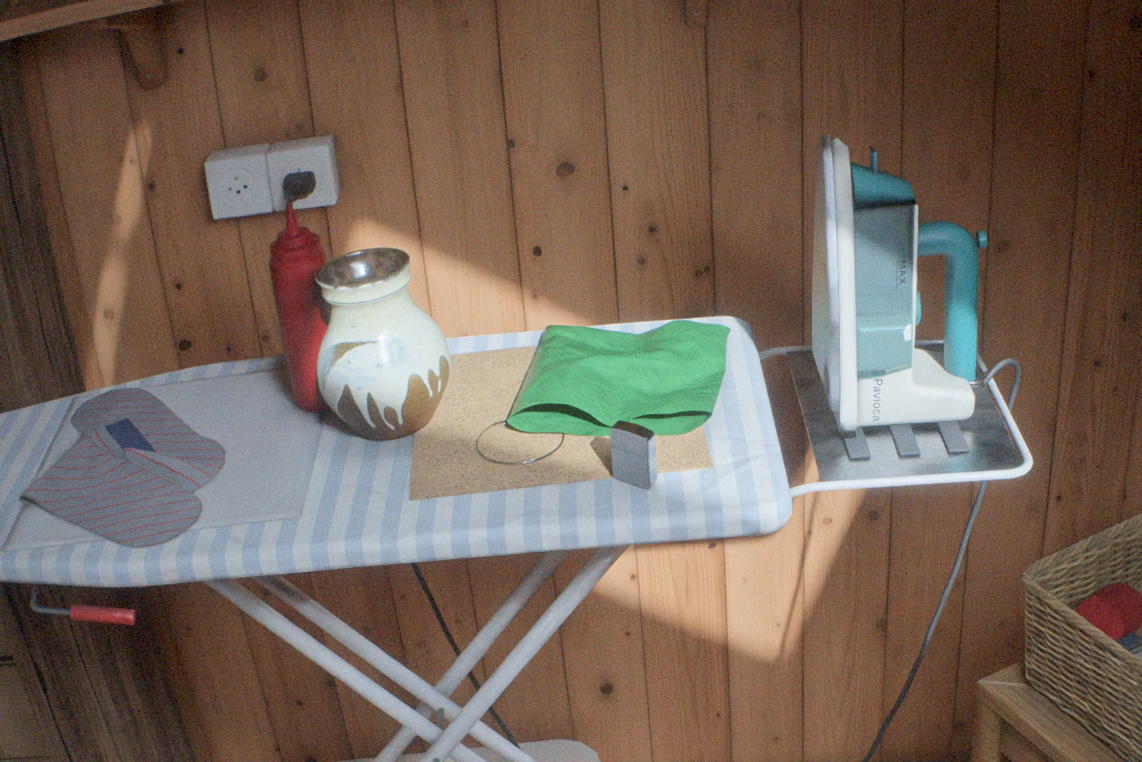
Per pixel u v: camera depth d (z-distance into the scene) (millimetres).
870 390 1333
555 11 1541
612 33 1563
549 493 1260
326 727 2125
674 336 1443
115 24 1339
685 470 1282
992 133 1674
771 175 1686
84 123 1544
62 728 1864
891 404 1344
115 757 1900
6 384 1552
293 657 2043
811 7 1564
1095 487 1994
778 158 1674
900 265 1260
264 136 1589
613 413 1342
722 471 1279
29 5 1310
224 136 1583
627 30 1563
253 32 1511
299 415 1388
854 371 1308
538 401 1318
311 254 1301
